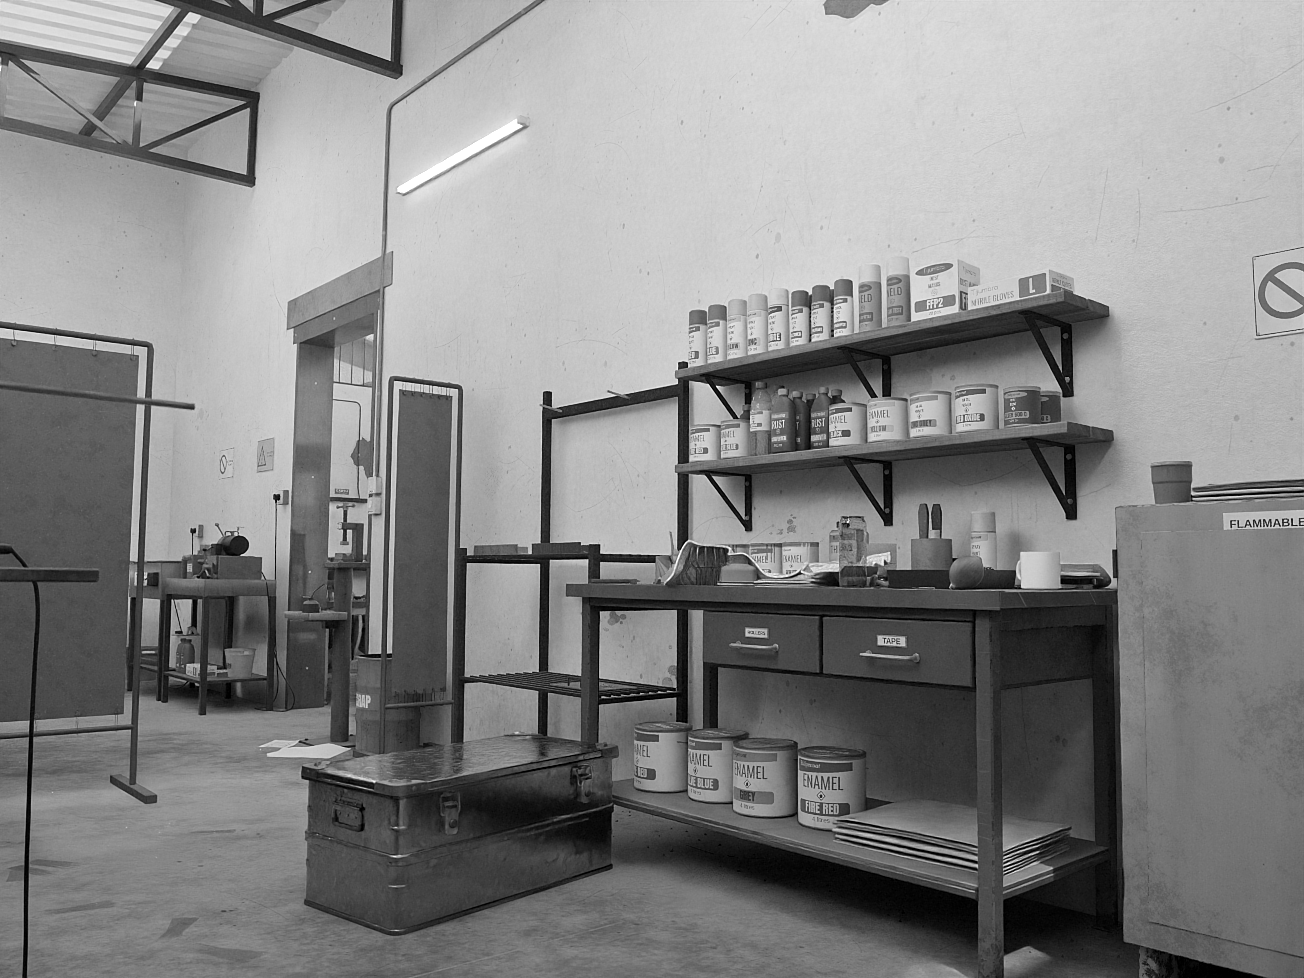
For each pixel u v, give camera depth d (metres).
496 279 4.927
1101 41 2.737
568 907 2.680
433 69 5.529
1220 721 2.011
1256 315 2.411
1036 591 2.266
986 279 2.963
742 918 2.602
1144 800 2.114
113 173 8.355
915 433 2.846
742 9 3.776
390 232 5.789
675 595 2.912
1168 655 2.094
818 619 2.562
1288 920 1.897
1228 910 1.977
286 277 6.900
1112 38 2.715
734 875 2.980
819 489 3.381
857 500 3.264
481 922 2.556
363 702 4.952
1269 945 1.918
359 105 6.204
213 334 7.947
